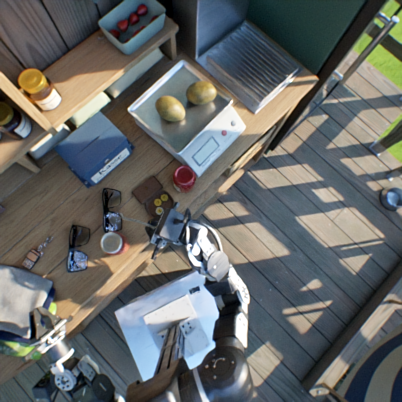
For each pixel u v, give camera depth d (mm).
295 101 1015
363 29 837
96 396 683
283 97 1016
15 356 818
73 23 815
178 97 906
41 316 713
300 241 1819
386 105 2041
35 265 871
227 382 521
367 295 1763
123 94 998
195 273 1298
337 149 1957
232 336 624
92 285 865
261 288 1753
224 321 665
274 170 1911
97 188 926
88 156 827
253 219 1838
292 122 1424
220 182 1423
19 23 702
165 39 889
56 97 788
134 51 861
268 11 1044
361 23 829
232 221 1831
